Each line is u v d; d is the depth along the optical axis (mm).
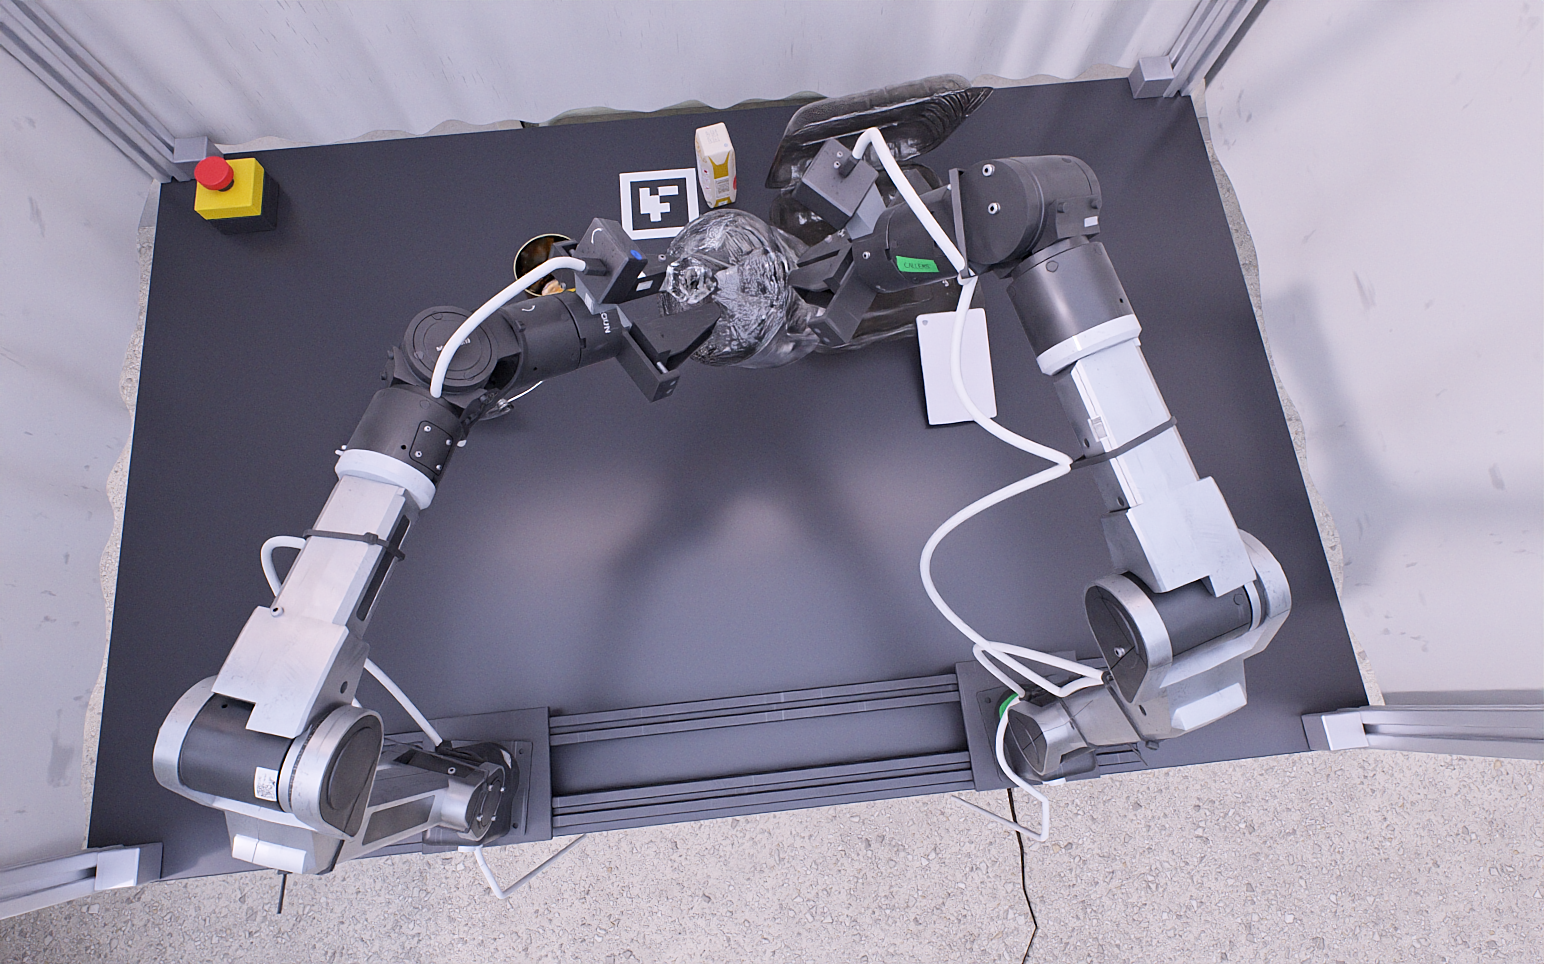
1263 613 458
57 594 848
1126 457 452
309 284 1015
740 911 1623
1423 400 791
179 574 916
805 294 667
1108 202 1053
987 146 1075
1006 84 2164
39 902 737
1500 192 692
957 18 990
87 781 1681
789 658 895
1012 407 976
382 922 1614
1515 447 712
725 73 1031
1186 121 1087
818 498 944
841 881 1638
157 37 906
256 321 1001
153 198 2055
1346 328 876
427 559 922
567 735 842
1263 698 886
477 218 1041
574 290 599
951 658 896
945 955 1604
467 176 1058
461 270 1021
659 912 1621
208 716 428
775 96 1088
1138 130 1083
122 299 978
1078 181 468
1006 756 830
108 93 934
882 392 980
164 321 1000
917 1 969
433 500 941
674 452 958
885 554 927
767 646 898
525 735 837
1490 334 720
